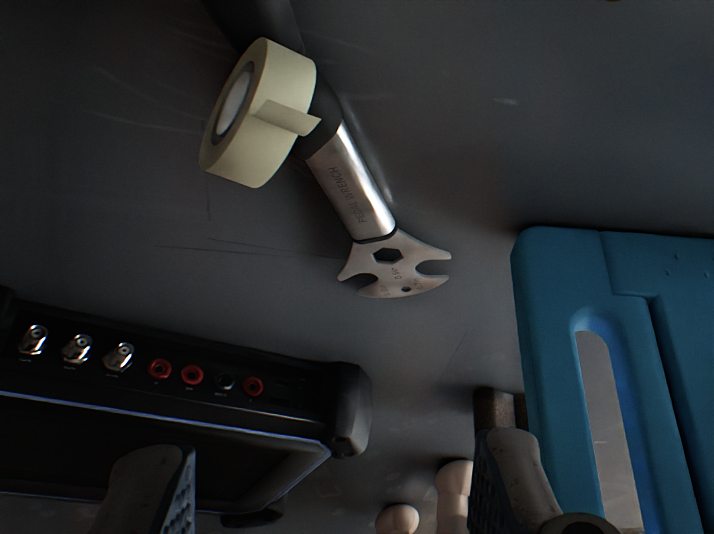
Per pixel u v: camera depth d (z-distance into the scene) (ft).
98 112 1.120
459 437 2.143
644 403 1.268
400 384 1.865
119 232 1.314
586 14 1.127
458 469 2.192
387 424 2.013
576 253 1.444
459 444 2.178
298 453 1.704
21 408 1.389
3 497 1.977
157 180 1.238
